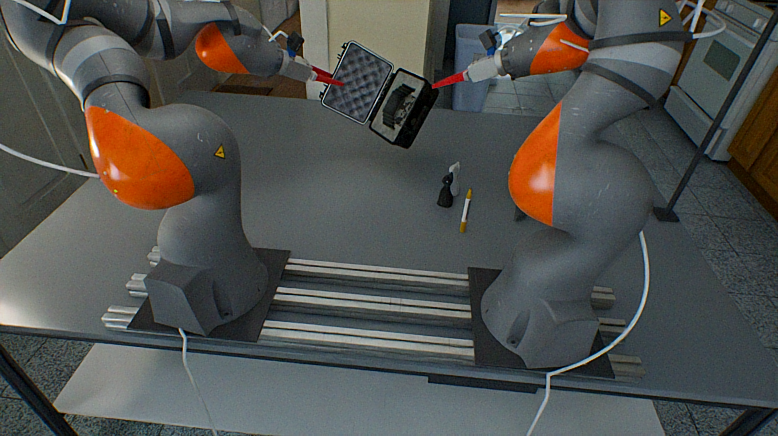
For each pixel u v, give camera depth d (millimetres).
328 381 1462
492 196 1466
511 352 946
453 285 1102
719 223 2582
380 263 1204
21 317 1022
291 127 1780
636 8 676
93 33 805
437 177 1541
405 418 1376
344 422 1358
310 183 1483
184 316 917
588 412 1414
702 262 1257
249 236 1267
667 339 1046
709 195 2803
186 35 1015
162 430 1543
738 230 2538
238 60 1128
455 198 1449
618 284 1178
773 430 1629
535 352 892
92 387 1414
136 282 1064
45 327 1004
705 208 2692
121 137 729
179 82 3227
